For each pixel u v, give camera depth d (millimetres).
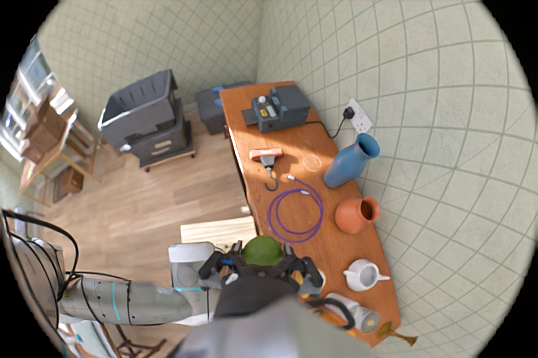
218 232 725
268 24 968
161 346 690
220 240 712
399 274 507
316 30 584
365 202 549
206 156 1556
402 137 423
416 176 404
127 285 212
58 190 1035
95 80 784
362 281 512
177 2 641
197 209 1352
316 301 94
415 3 145
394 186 506
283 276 162
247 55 1376
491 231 133
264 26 1041
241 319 68
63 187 949
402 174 460
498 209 118
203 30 976
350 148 480
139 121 867
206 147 1594
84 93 789
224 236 721
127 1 390
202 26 937
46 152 555
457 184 259
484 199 168
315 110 871
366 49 411
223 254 206
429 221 368
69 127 708
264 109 679
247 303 92
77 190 1143
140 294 211
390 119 448
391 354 435
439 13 103
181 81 1361
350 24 406
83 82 696
